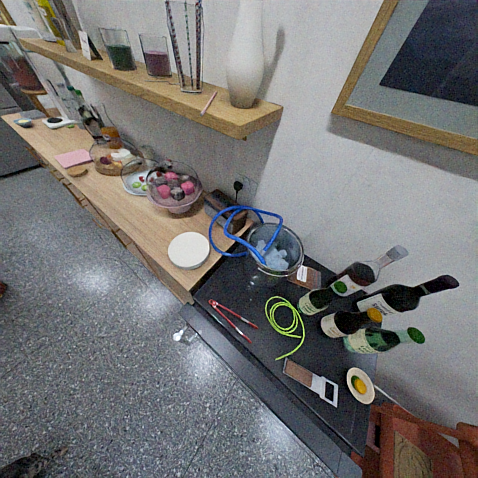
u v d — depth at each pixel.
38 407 0.960
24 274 1.409
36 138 1.150
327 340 0.539
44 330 1.184
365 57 0.313
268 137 0.544
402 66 0.299
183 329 0.561
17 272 1.414
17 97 2.272
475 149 0.299
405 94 0.315
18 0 0.986
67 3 0.644
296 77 0.410
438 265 0.462
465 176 0.339
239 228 0.768
